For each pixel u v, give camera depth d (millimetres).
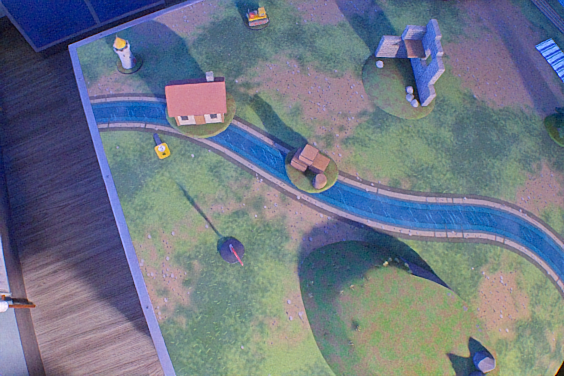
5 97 1816
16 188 1606
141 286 538
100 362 1303
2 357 1111
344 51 684
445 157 587
